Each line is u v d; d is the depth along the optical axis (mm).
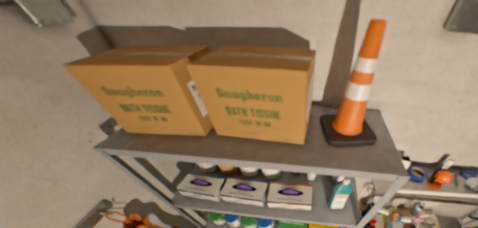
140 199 804
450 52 528
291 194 835
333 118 629
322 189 937
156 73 398
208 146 527
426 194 825
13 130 415
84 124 563
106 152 527
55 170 502
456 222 1412
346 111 513
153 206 882
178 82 418
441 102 664
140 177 686
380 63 581
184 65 433
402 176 462
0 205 406
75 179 553
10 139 412
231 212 832
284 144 541
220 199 876
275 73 376
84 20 527
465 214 1387
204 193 817
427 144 844
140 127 546
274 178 973
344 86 662
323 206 865
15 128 418
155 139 547
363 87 448
